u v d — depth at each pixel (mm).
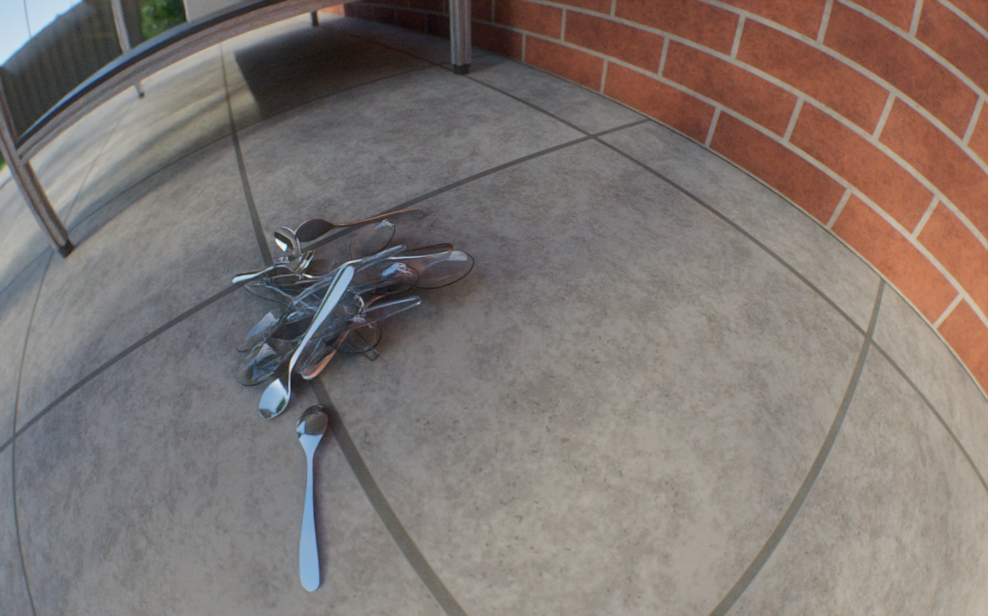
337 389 265
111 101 1182
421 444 241
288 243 327
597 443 243
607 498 218
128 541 155
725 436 241
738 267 357
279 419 245
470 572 187
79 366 246
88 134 839
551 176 450
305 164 475
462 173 451
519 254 360
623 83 593
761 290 337
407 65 767
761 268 358
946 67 162
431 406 260
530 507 215
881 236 339
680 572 181
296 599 163
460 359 286
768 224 411
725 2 371
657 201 426
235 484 208
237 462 219
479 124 544
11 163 205
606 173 460
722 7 380
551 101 615
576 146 505
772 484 213
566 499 218
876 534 164
